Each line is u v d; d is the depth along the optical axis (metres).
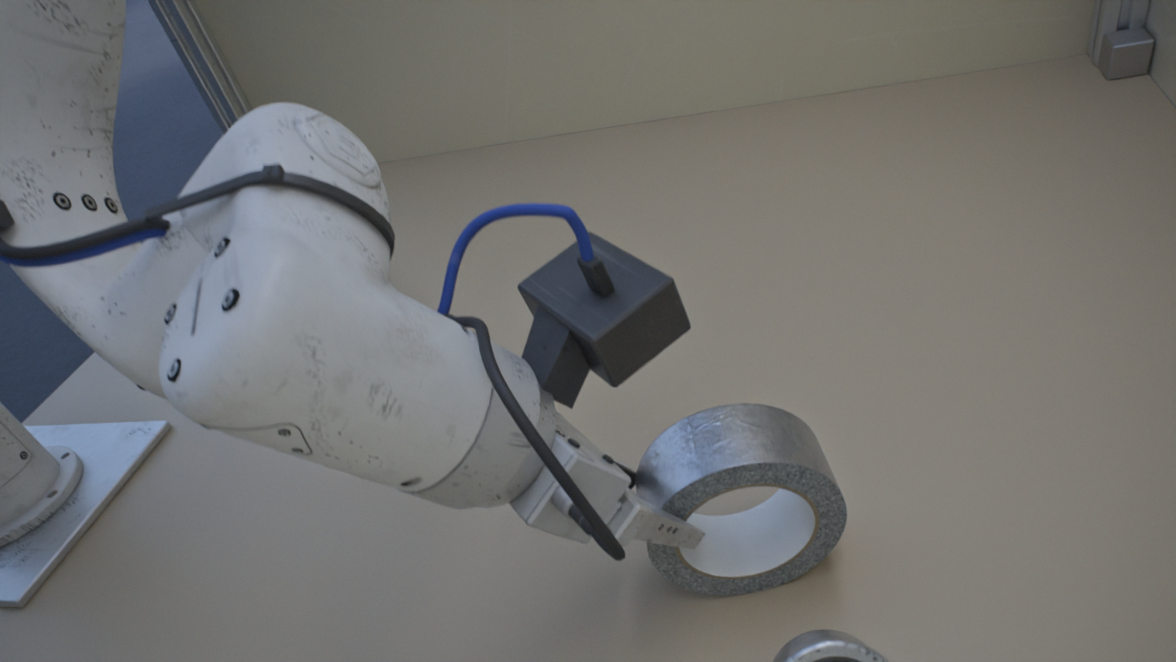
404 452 0.302
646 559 0.522
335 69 1.103
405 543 0.586
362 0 1.030
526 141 1.111
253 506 0.661
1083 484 0.483
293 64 1.111
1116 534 0.453
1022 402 0.542
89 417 0.837
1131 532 0.452
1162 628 0.408
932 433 0.542
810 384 0.607
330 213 0.299
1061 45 0.899
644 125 1.053
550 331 0.358
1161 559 0.436
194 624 0.577
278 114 0.319
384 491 0.635
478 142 1.134
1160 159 0.713
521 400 0.334
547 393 0.360
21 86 0.335
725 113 1.019
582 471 0.347
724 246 0.783
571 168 1.007
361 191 0.324
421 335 0.300
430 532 0.588
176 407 0.272
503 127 1.110
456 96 1.093
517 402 0.299
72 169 0.365
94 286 0.343
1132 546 0.445
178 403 0.267
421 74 1.082
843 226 0.758
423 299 0.850
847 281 0.692
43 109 0.347
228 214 0.301
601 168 0.985
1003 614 0.434
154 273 0.322
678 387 0.642
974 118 0.852
